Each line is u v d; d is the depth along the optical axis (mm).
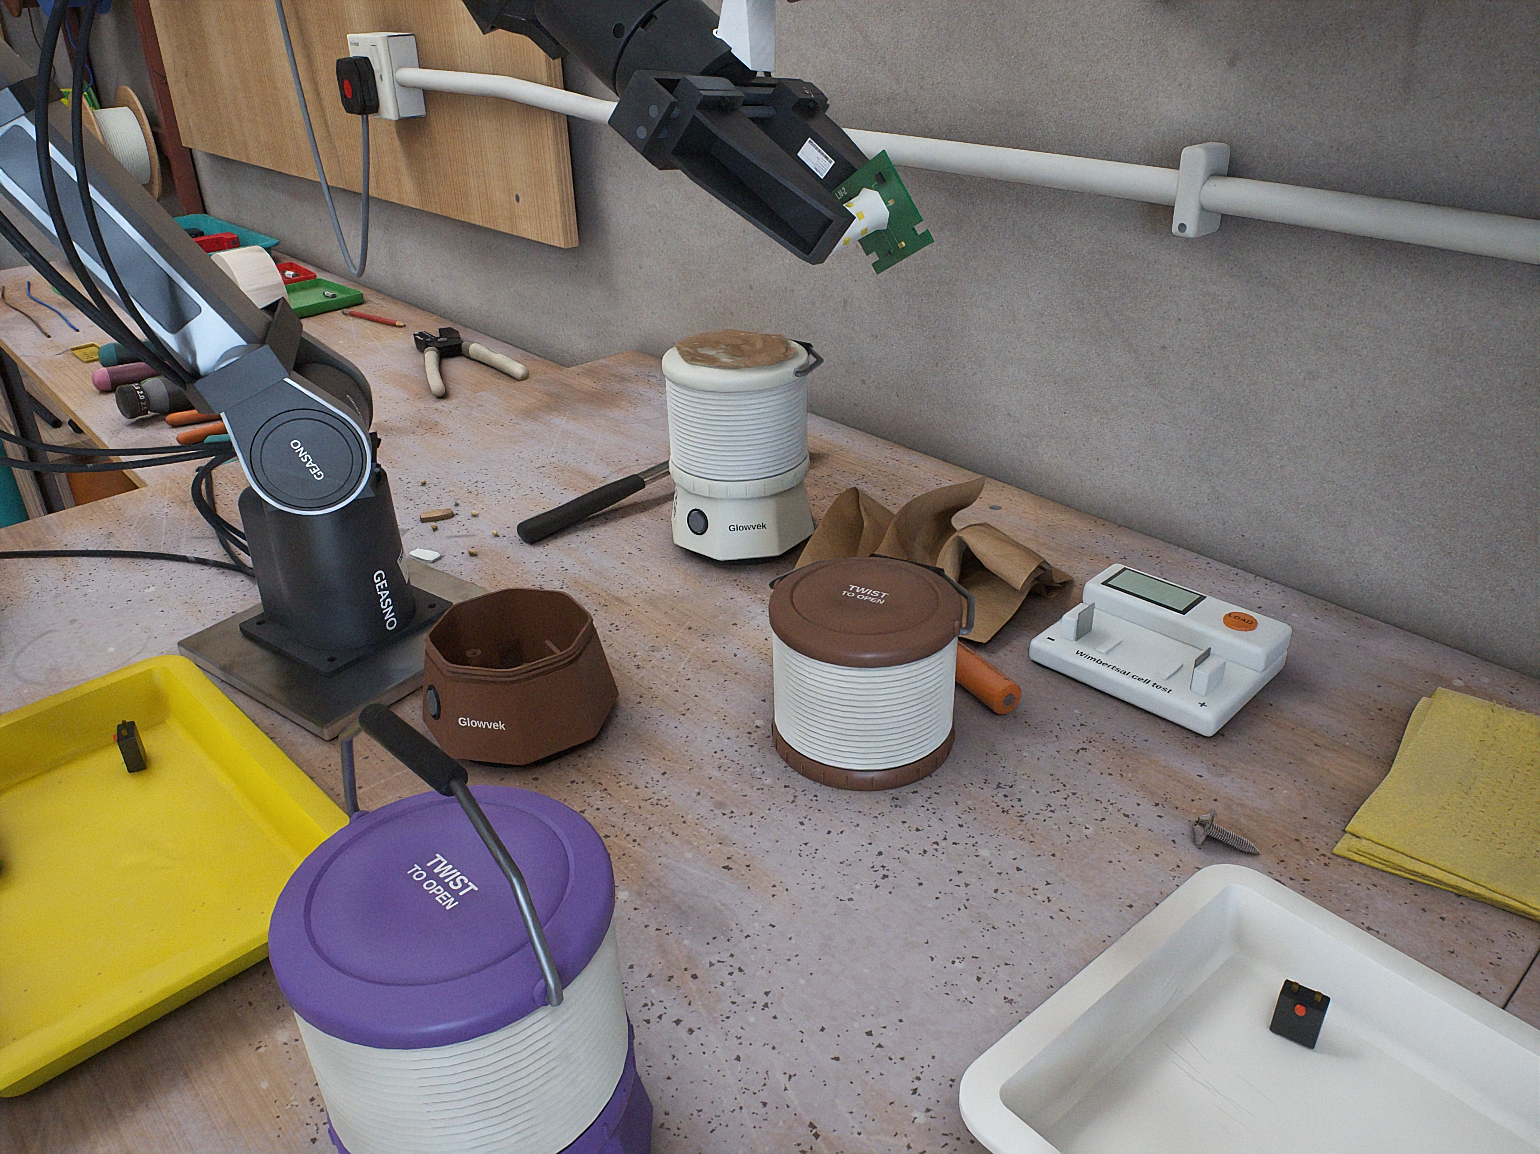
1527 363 566
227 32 1592
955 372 856
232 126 1698
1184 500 745
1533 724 544
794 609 533
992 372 830
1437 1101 382
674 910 476
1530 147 534
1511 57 526
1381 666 624
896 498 829
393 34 1189
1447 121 556
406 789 549
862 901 478
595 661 575
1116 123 691
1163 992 421
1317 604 684
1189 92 650
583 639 561
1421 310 596
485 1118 291
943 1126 384
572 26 510
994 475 862
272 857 504
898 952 453
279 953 289
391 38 1184
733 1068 407
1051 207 746
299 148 1533
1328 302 632
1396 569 654
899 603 533
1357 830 497
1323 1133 374
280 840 512
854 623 519
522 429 967
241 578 743
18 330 1472
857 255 891
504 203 1176
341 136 1419
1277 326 658
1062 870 492
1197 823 499
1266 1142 372
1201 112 649
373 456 606
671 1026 424
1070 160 691
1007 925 465
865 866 497
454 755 554
